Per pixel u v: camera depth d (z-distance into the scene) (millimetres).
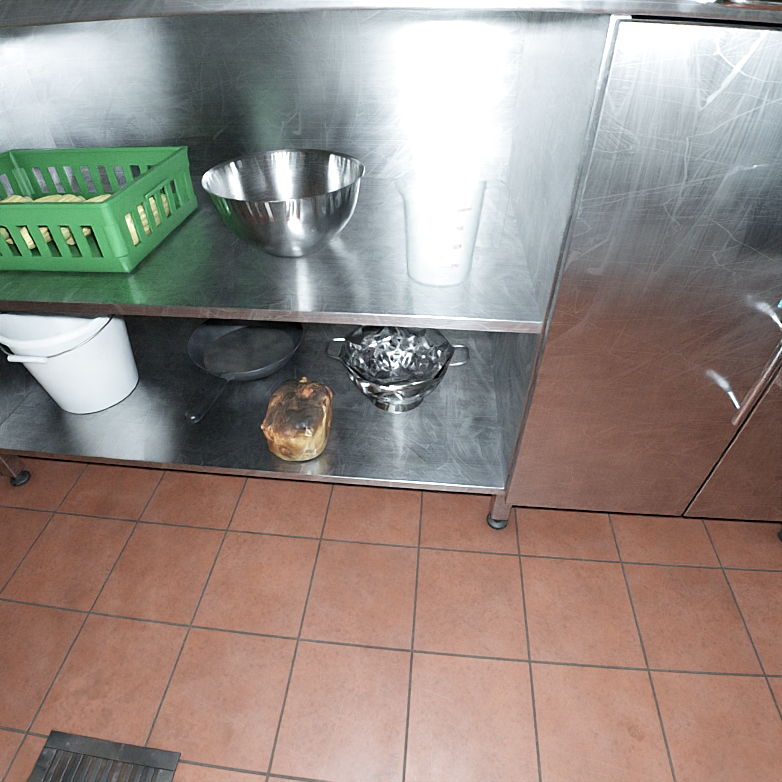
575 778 679
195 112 1053
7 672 788
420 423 1021
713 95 439
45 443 987
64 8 418
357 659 812
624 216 524
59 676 786
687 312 593
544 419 738
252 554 961
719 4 345
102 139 1109
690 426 717
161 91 1030
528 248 785
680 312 594
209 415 1046
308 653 819
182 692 772
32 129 1053
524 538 982
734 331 603
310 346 1229
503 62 937
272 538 988
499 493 904
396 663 806
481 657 811
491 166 1071
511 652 817
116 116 1072
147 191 803
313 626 854
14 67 987
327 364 1173
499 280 749
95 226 725
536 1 387
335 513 1033
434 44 928
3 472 1060
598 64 458
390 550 966
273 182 884
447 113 1009
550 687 774
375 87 990
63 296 732
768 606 861
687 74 430
